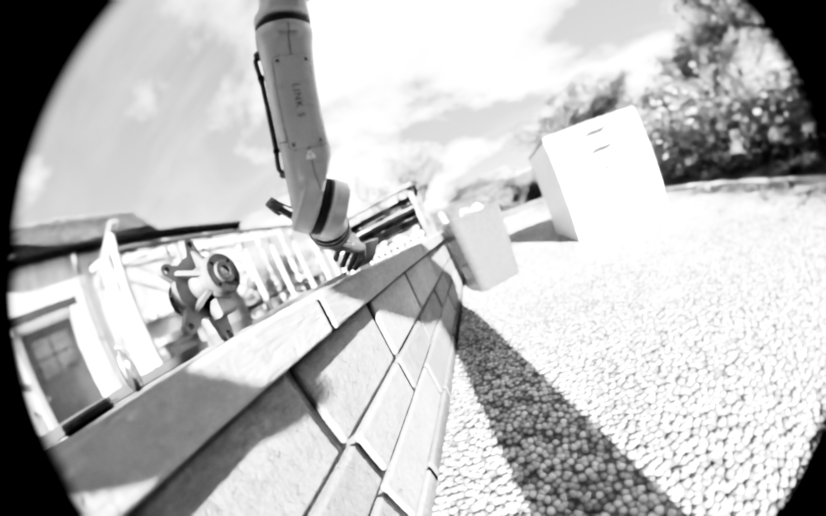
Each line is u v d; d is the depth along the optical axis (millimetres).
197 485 107
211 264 229
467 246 1377
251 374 182
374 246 663
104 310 1733
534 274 1347
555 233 2131
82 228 3259
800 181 403
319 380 285
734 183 899
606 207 1390
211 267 224
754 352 240
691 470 185
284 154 223
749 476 110
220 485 124
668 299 551
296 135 216
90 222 3712
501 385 617
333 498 213
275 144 229
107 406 94
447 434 526
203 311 229
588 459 311
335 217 260
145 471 70
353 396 331
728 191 909
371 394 372
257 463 164
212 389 143
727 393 233
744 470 122
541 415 458
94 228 3594
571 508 248
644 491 208
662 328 475
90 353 1396
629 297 677
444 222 1546
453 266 1795
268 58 170
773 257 346
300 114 210
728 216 695
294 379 259
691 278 556
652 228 1088
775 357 194
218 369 155
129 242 2216
